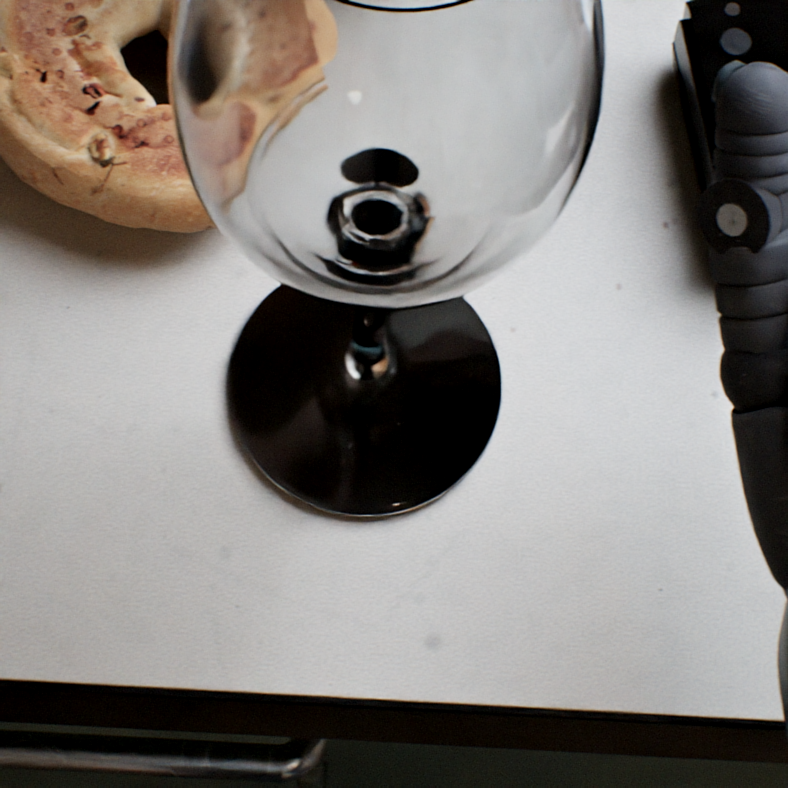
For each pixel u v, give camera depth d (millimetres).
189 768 617
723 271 444
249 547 540
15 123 550
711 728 530
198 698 526
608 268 571
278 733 558
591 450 552
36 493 543
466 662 531
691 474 550
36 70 553
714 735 537
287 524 542
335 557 540
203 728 556
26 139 550
